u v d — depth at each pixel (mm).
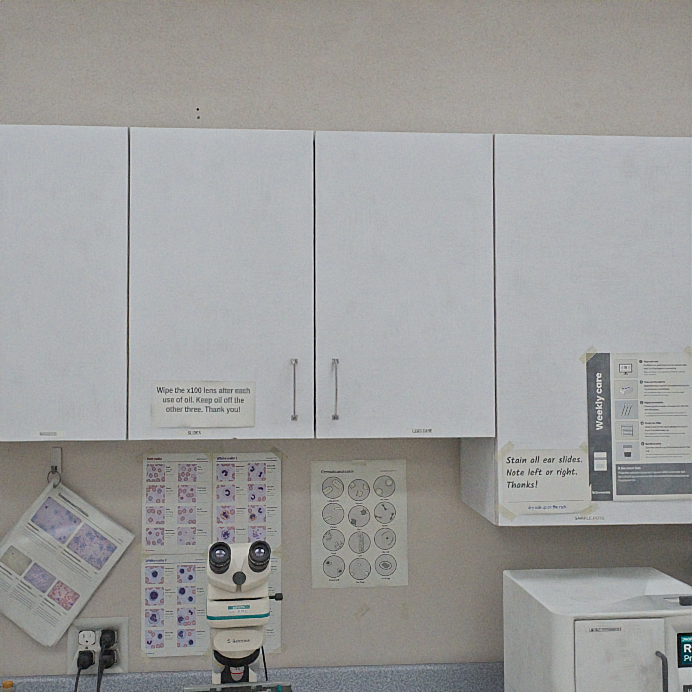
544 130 1953
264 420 1557
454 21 1946
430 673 1864
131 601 1844
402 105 1930
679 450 1612
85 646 1829
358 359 1575
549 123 1954
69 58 1878
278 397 1561
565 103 1959
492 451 1618
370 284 1582
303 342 1568
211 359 1554
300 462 1883
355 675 1852
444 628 1892
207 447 1869
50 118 1870
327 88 1919
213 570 1374
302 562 1875
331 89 1919
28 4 1876
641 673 1434
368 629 1880
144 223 1555
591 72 1966
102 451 1852
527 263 1605
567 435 1599
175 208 1560
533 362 1599
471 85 1944
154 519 1853
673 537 1939
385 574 1885
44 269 1538
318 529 1878
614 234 1620
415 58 1936
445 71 1941
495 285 1603
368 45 1929
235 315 1561
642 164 1629
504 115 1947
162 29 1896
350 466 1889
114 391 1539
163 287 1553
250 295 1564
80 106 1876
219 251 1563
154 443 1860
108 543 1826
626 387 1609
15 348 1529
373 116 1924
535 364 1599
